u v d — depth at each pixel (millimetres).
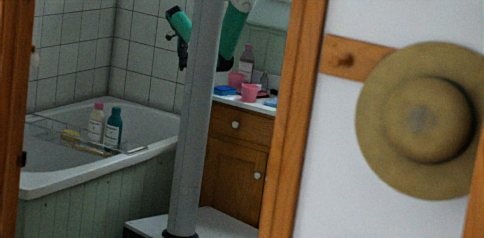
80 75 5538
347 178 2543
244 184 5066
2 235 3129
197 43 4419
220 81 5455
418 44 2393
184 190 4562
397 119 2305
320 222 2593
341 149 2539
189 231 4619
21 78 3041
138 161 4844
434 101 2276
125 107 5640
